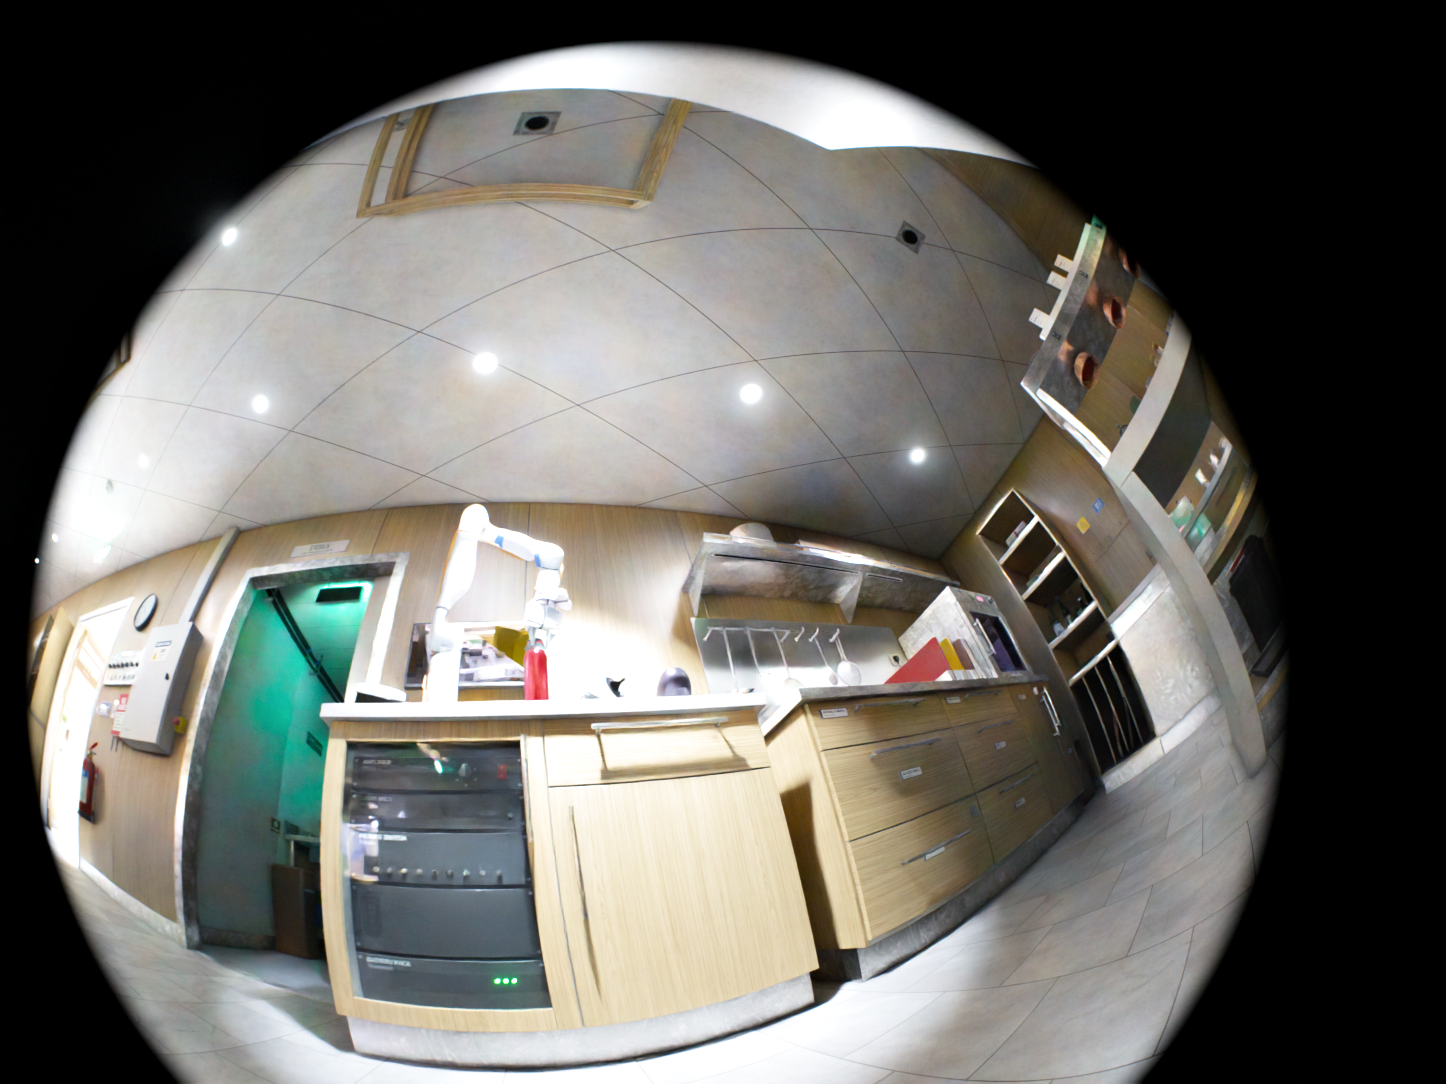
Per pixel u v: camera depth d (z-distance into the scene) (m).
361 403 1.473
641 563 2.278
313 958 1.550
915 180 0.553
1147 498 0.399
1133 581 1.424
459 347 1.424
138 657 0.994
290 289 0.680
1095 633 1.826
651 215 1.003
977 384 1.768
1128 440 0.397
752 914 0.899
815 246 1.136
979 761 1.328
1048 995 0.283
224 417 1.031
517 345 1.509
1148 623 1.086
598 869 0.886
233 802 1.476
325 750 2.984
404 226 0.722
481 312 1.297
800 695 1.240
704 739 1.130
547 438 2.021
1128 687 1.409
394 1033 0.564
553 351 1.585
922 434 2.197
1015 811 1.244
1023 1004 0.314
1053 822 1.358
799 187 0.815
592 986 0.732
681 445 2.214
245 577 1.567
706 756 1.105
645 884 0.891
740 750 1.138
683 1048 0.719
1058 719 1.638
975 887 1.093
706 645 2.070
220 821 1.295
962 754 1.322
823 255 1.179
